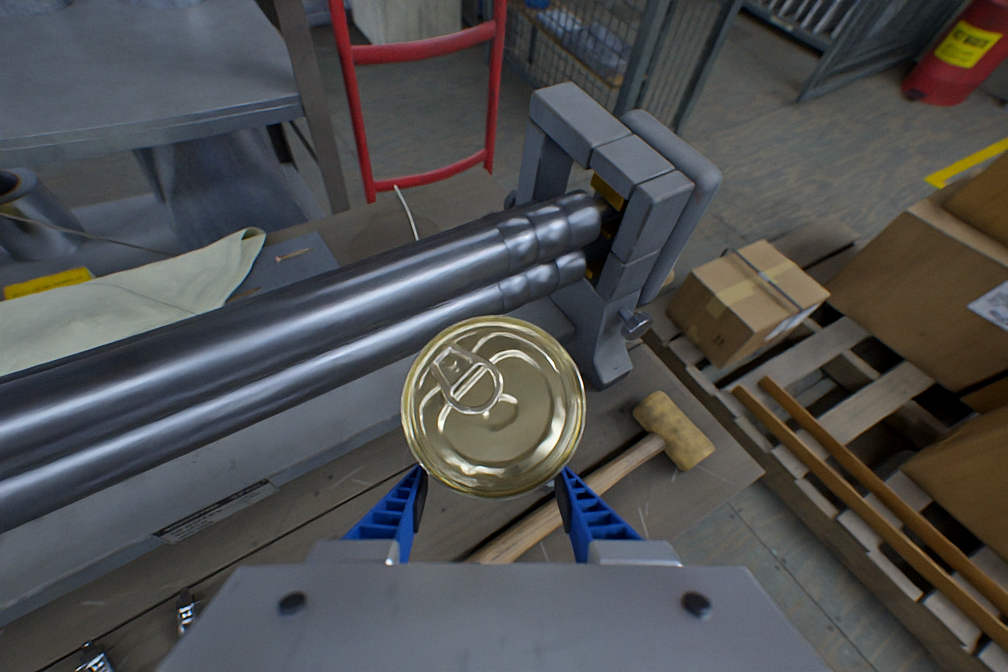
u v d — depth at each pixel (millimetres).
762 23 3140
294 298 336
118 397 294
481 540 482
